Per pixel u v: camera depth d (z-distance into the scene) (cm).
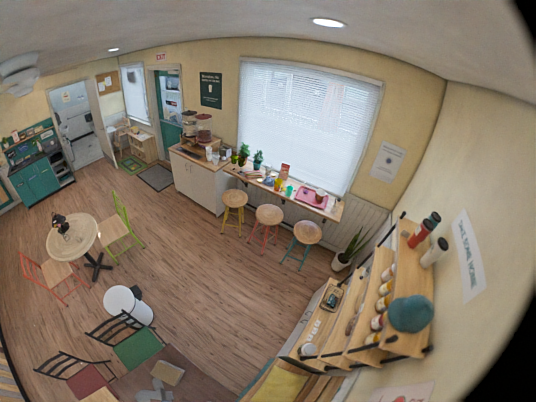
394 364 28.2
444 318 21.5
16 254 173.8
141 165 405.6
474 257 22.3
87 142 521.4
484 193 27.1
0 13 11.5
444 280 35.3
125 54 339.9
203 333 145.2
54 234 152.3
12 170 243.7
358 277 109.1
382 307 58.5
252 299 178.7
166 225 270.0
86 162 418.7
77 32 60.1
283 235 254.5
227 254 231.3
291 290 184.1
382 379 26.0
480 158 33.2
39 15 24.6
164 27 102.7
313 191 195.5
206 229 266.2
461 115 52.8
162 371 63.2
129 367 80.6
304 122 178.6
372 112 132.1
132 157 435.5
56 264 147.6
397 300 43.1
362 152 153.3
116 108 420.2
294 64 154.1
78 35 66.6
